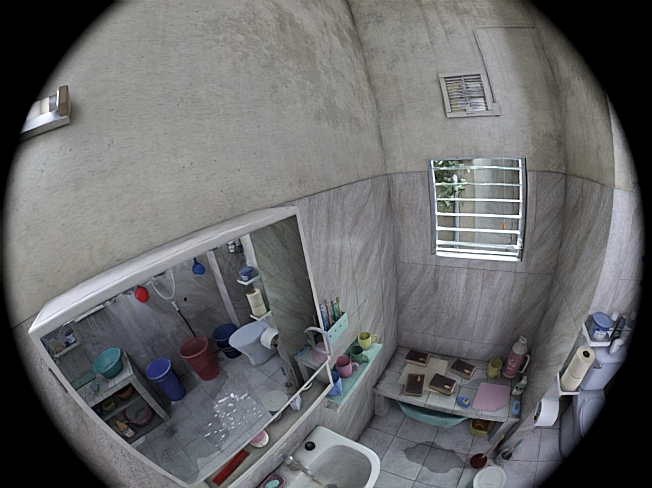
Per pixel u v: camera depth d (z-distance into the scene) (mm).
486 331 1287
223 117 500
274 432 544
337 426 1081
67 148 215
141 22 238
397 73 1065
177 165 426
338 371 929
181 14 308
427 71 963
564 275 747
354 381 908
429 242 1361
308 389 698
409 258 1483
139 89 309
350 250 1028
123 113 297
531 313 1045
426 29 829
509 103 776
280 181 685
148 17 244
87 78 199
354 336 1124
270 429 555
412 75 1023
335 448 789
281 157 679
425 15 780
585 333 430
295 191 741
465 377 1269
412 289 1549
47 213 201
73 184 242
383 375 1522
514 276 1075
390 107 1186
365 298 1189
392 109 1185
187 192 455
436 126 1082
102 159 285
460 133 1018
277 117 646
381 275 1345
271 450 478
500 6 486
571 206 672
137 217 366
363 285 1157
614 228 329
